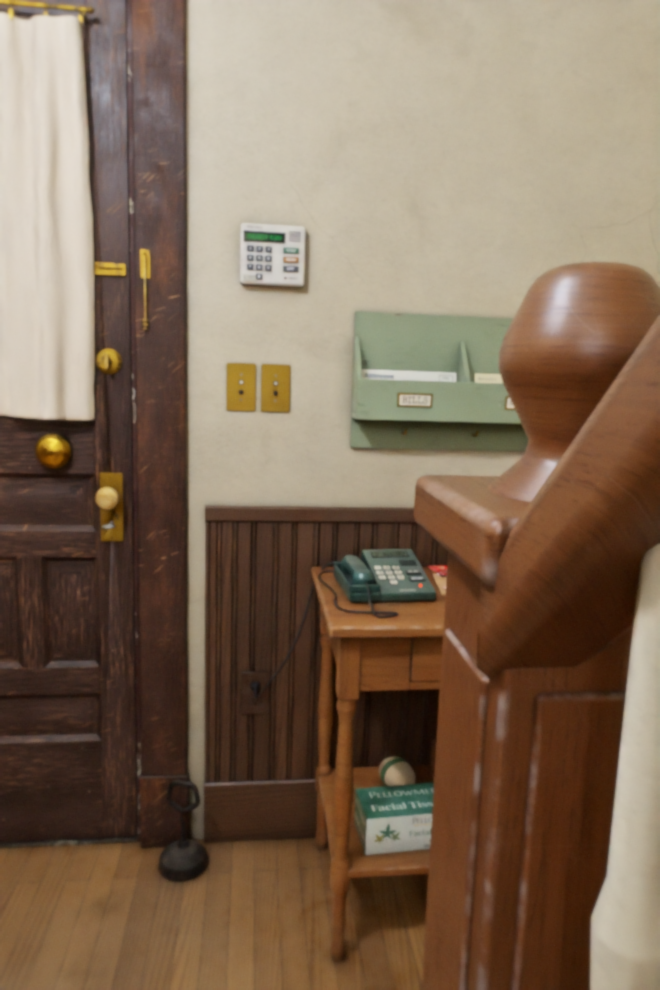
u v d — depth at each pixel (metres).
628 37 1.662
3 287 1.590
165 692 1.769
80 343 1.601
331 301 1.680
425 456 1.770
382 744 1.873
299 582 1.773
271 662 1.811
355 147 1.629
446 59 1.622
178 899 1.651
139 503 1.685
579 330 0.352
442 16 1.605
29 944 1.508
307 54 1.585
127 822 1.844
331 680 1.766
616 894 0.261
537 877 0.374
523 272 1.723
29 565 1.706
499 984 0.387
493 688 0.370
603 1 1.642
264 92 1.587
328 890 1.697
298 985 1.428
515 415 1.680
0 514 1.686
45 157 1.515
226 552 1.738
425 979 0.485
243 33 1.562
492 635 0.340
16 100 1.517
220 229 1.624
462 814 0.407
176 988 1.412
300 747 1.847
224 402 1.689
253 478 1.727
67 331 1.592
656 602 0.240
